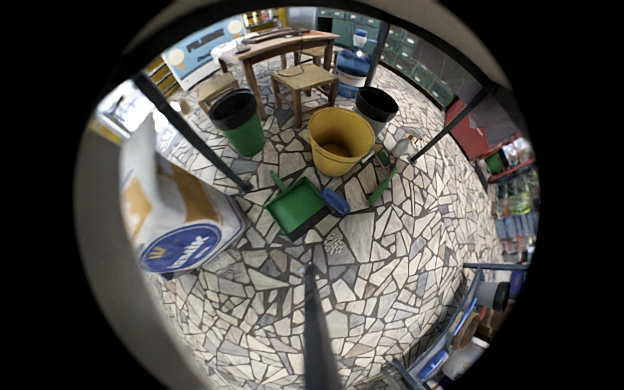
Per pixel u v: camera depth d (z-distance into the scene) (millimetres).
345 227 651
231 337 462
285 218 663
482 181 714
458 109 594
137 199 128
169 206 202
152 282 508
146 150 125
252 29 1232
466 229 600
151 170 141
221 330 472
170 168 256
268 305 545
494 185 711
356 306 535
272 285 577
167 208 195
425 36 152
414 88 1090
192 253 369
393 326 470
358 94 520
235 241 635
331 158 516
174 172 270
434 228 627
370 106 499
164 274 409
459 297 440
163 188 193
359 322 503
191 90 1142
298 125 786
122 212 53
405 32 536
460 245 572
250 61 419
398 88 1033
